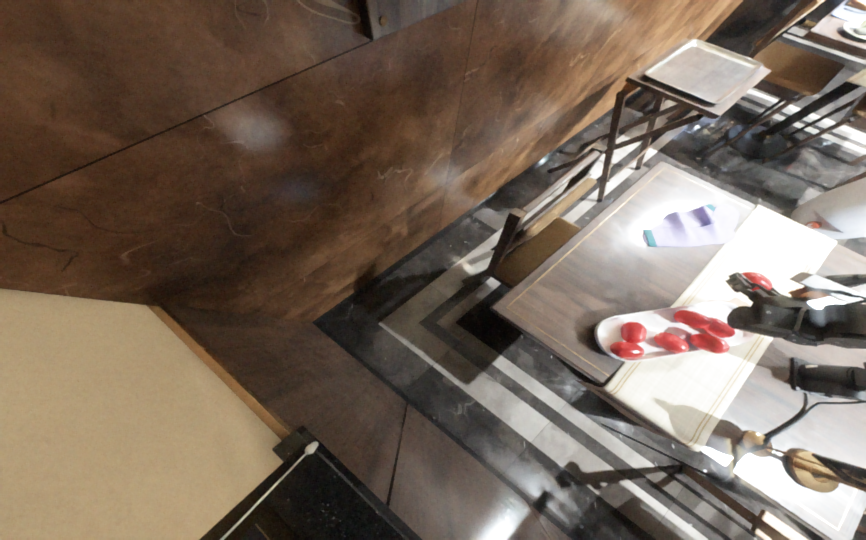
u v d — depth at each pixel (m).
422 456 0.755
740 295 0.738
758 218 0.837
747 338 0.665
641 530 1.109
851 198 1.451
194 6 0.265
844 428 0.618
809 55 1.627
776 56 1.614
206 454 0.333
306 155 0.497
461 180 1.121
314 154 0.507
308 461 0.409
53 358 0.311
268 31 0.318
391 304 1.454
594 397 1.298
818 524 0.550
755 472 0.582
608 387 0.638
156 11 0.252
